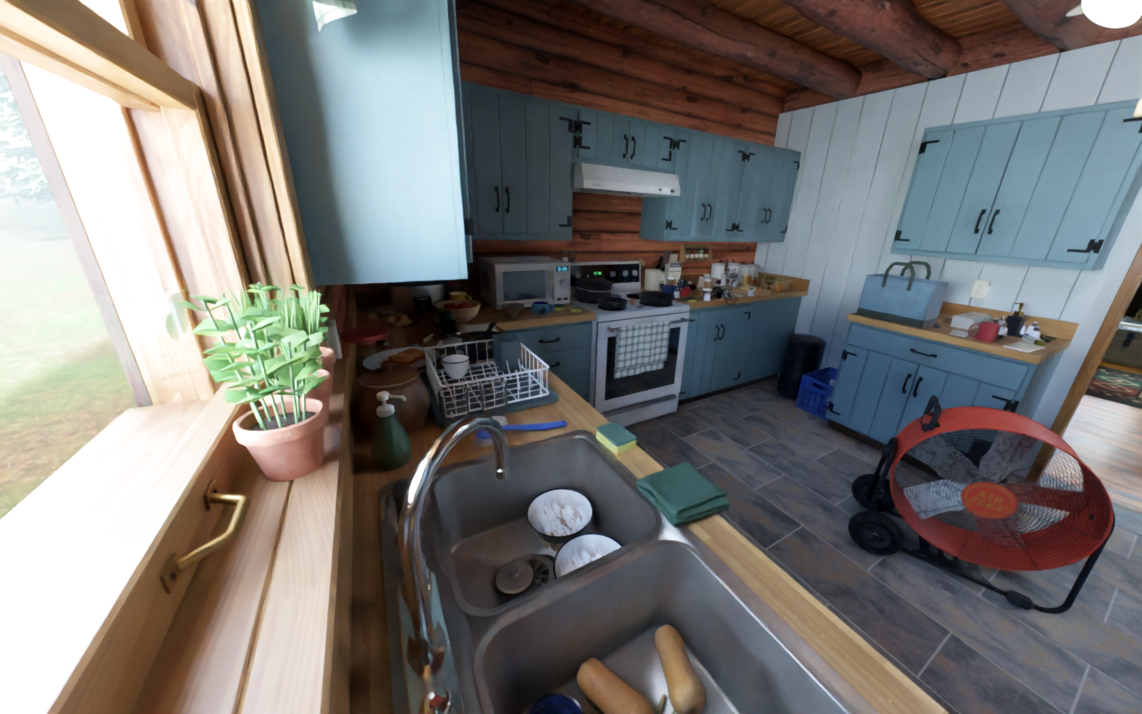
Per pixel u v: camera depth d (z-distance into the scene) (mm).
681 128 2620
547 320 2153
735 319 3059
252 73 536
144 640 251
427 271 851
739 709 601
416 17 711
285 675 256
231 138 534
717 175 2885
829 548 1821
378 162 747
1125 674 1348
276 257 604
